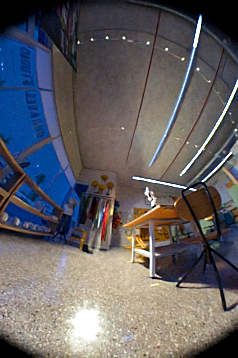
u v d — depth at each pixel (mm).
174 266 472
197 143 1941
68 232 1956
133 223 1131
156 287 225
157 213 656
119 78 953
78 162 3444
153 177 4096
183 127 1718
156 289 204
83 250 1195
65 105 1324
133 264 775
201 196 330
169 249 670
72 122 2017
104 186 3396
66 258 642
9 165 509
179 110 1318
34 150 1015
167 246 894
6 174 535
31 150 942
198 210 318
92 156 3462
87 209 2107
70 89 1094
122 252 1584
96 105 1699
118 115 1956
